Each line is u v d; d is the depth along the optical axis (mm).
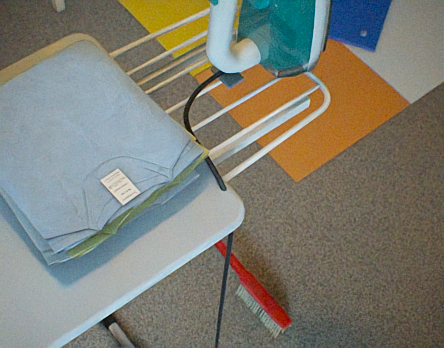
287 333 1661
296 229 1812
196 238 777
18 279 739
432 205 1870
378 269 1762
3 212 781
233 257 1681
